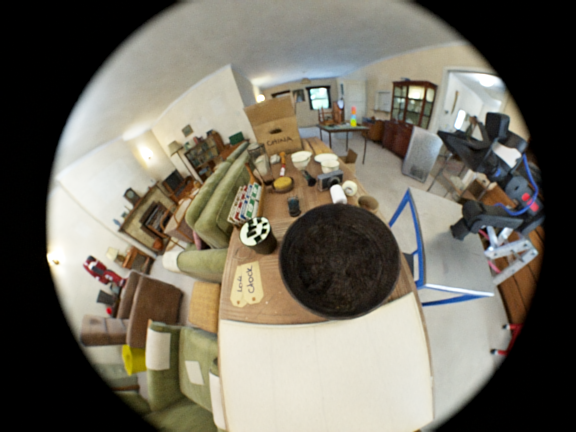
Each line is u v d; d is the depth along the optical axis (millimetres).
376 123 2093
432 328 357
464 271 120
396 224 1049
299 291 251
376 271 244
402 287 201
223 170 687
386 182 1483
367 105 2402
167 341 262
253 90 2312
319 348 156
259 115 546
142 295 448
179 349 293
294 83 3318
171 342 283
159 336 236
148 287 544
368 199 356
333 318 157
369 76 1556
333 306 220
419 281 192
